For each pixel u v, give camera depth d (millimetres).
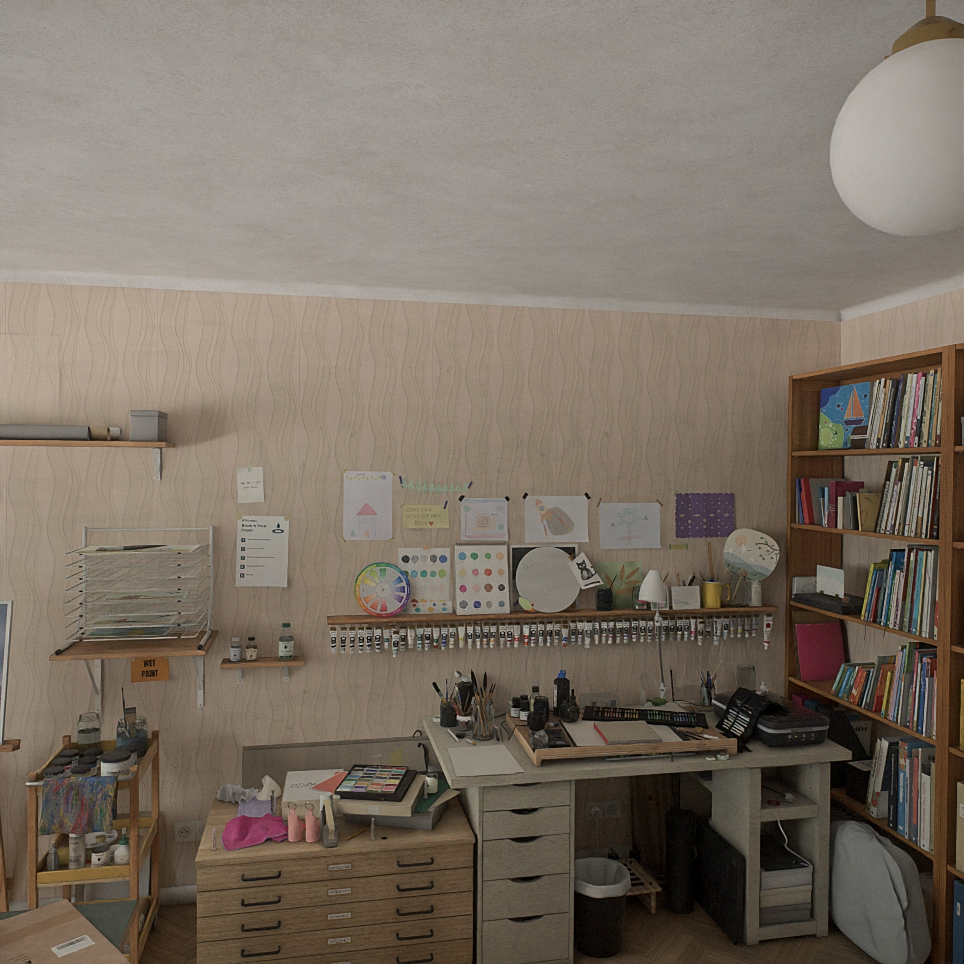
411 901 2911
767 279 3351
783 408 3980
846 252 2930
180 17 1429
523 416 3721
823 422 3923
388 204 2433
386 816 3038
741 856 3187
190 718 3457
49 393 3323
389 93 1713
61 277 3316
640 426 3834
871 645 3809
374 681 3609
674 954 3116
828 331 4021
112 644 3176
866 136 1075
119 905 2004
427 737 3657
